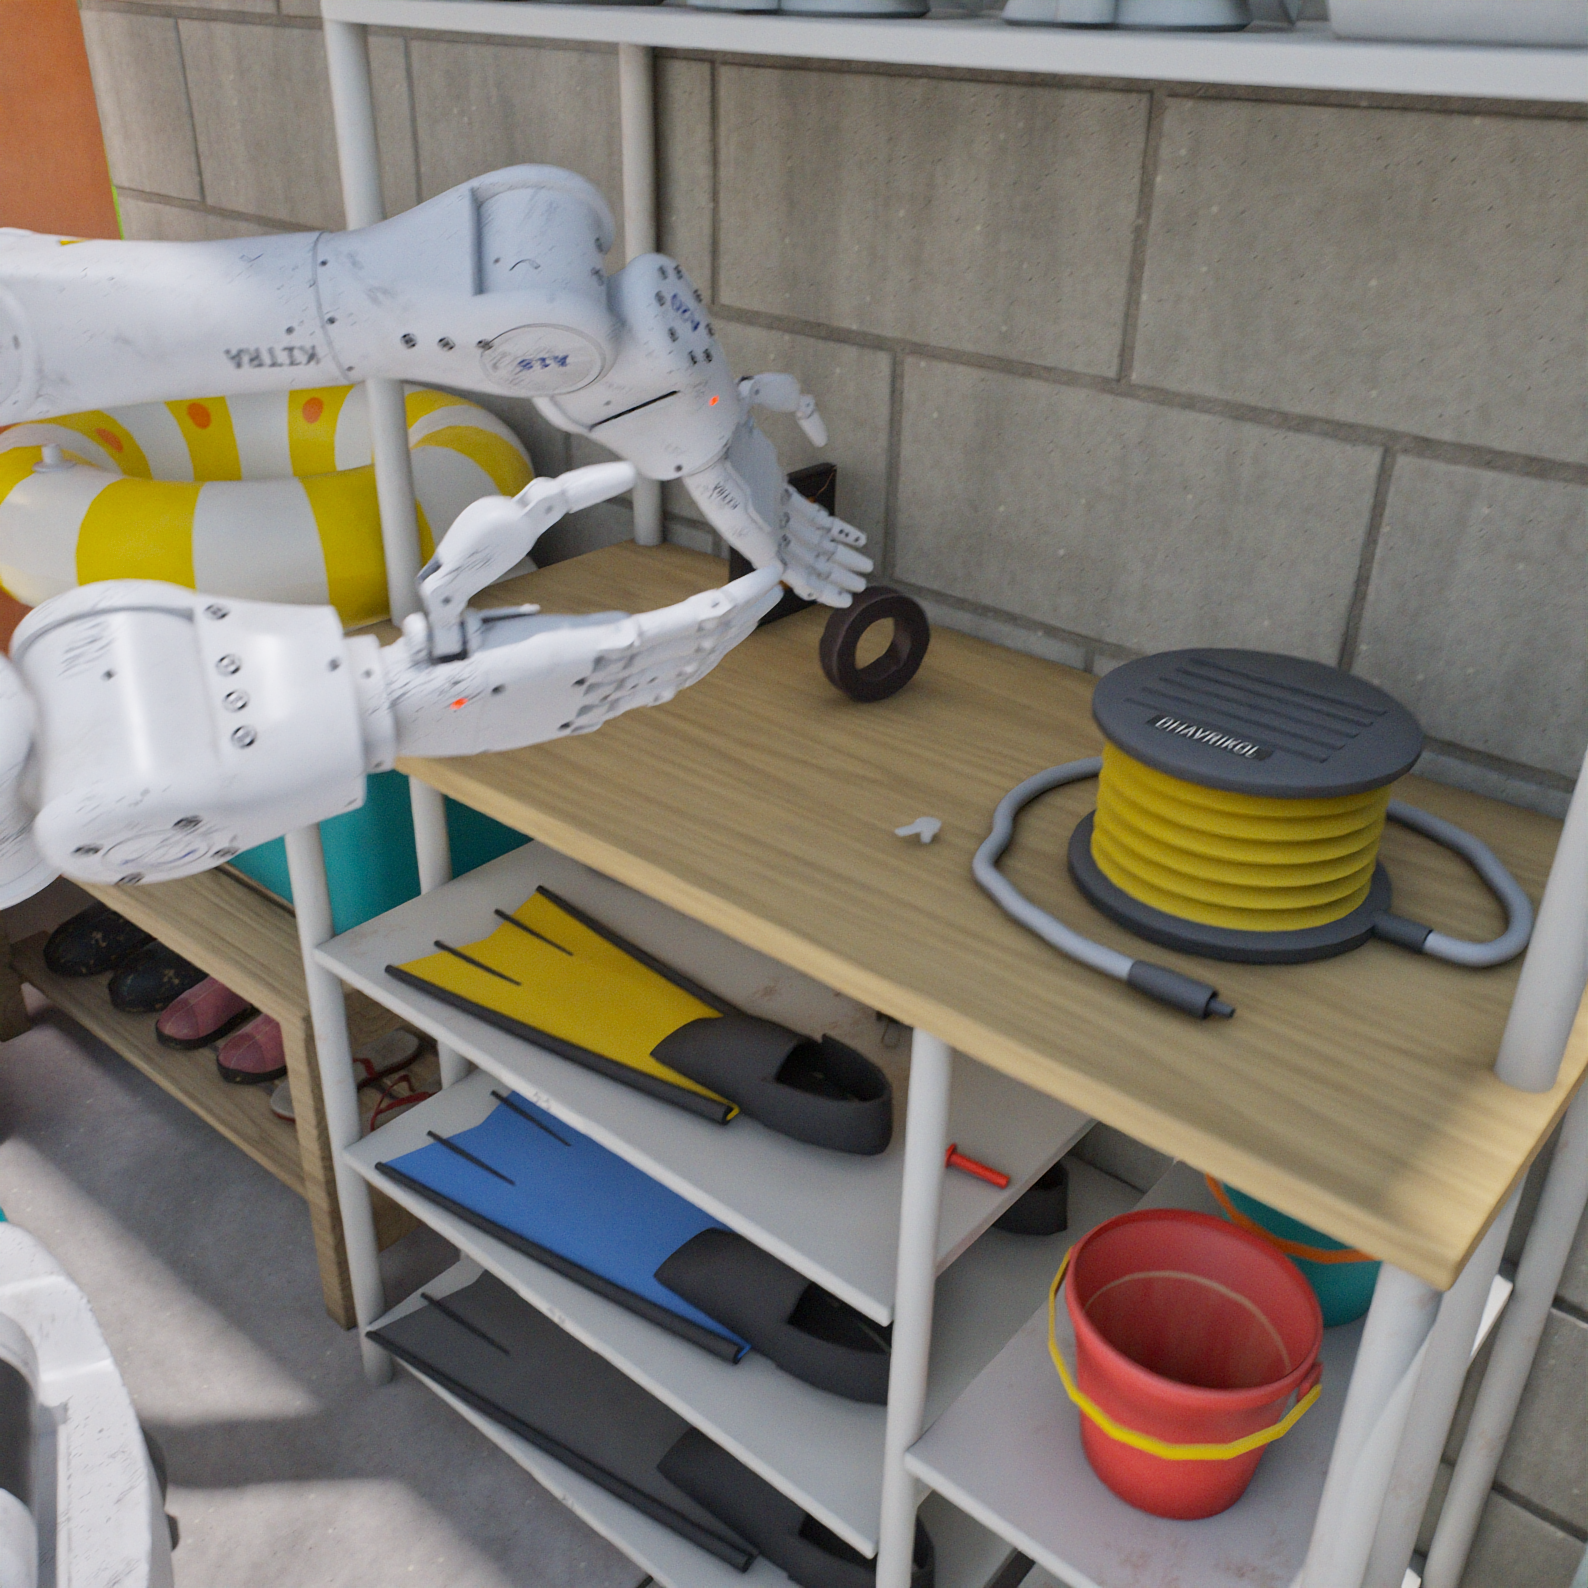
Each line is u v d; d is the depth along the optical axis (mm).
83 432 1411
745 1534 1302
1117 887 910
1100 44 729
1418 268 971
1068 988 846
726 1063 1117
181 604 583
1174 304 1081
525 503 591
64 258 820
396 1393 1558
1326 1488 794
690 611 641
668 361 866
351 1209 1454
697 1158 1088
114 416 1460
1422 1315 715
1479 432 981
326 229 1675
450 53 1457
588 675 630
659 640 639
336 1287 1599
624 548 1467
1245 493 1096
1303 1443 1022
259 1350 1603
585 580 1389
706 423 921
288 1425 1523
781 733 1120
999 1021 818
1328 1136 743
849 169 1216
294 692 582
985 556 1259
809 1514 1324
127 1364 1586
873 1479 1119
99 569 1226
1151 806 873
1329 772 823
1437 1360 867
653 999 1234
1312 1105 763
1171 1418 911
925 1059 869
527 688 617
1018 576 1245
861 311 1255
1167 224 1065
